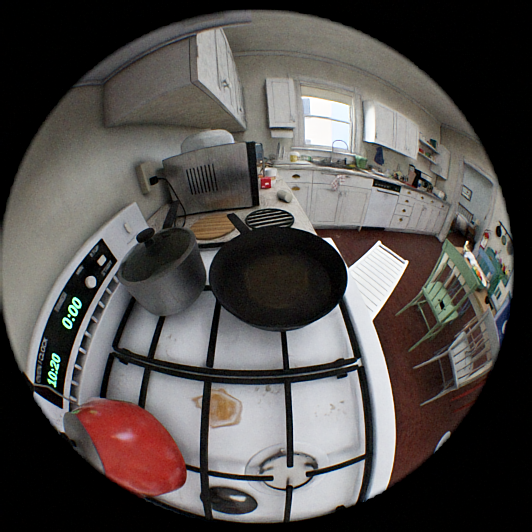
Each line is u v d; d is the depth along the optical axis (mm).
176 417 170
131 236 365
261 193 825
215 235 517
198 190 601
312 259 362
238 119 877
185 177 556
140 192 457
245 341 283
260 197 777
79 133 106
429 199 1490
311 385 210
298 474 81
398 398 575
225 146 481
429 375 563
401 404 523
